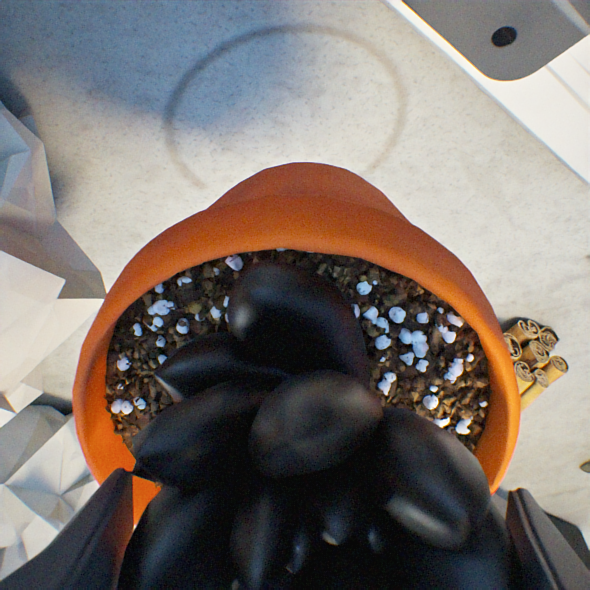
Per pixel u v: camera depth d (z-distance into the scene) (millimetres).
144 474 158
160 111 255
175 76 247
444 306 168
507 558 141
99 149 262
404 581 147
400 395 178
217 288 167
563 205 309
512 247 323
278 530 135
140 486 189
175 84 249
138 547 144
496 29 217
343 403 128
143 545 144
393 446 135
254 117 262
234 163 274
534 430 431
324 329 153
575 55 240
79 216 282
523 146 285
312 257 163
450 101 267
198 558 144
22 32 228
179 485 143
